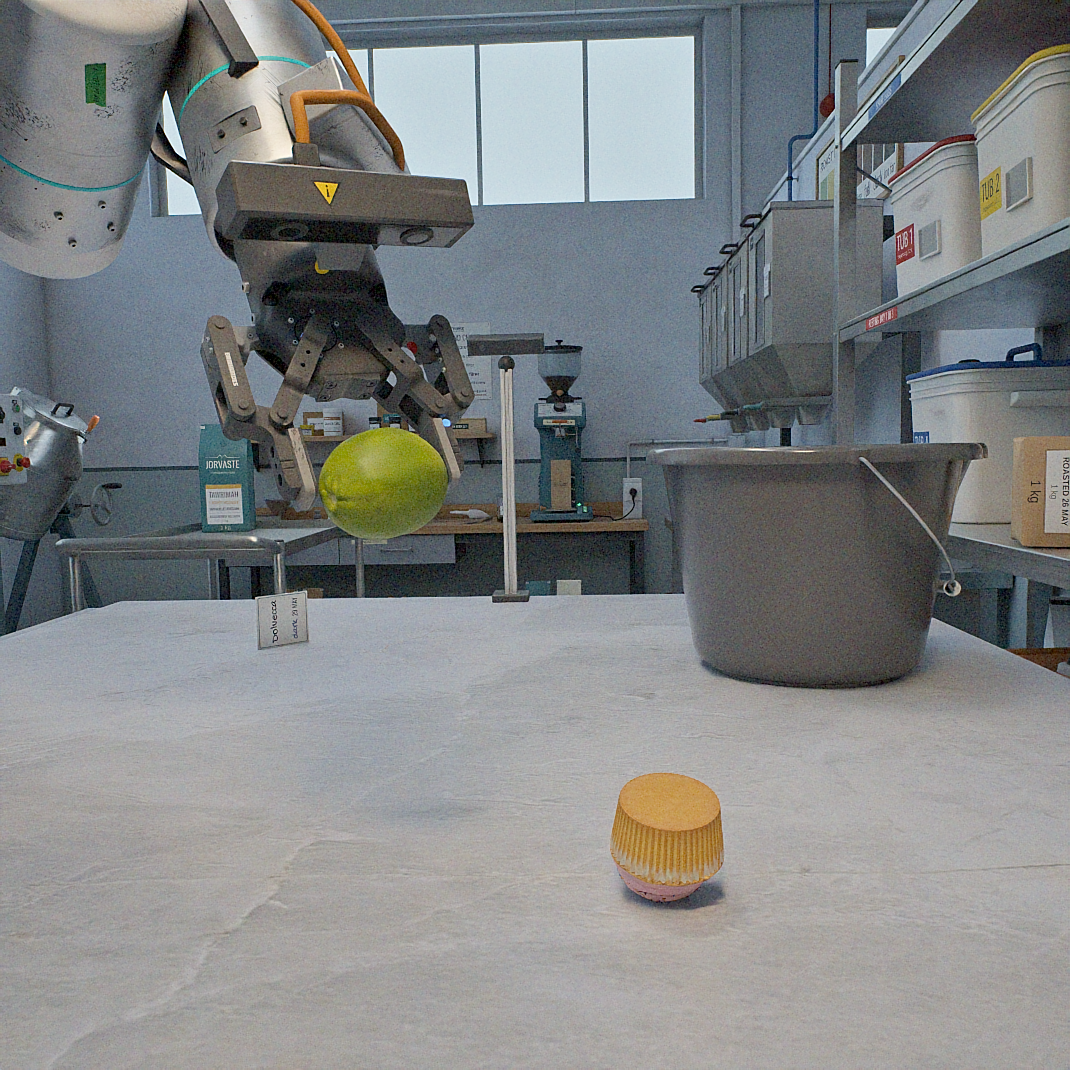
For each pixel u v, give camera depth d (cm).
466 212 48.9
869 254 257.3
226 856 57.4
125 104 52.3
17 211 57.3
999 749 74.7
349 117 49.5
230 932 48.2
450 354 53.2
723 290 340.3
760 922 48.1
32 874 55.4
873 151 306.4
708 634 99.7
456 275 490.1
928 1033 38.7
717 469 92.8
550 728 82.8
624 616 138.5
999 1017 39.7
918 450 86.4
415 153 499.2
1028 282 139.6
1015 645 215.6
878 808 63.0
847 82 189.0
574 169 496.3
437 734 81.7
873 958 44.5
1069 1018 39.6
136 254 496.6
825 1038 38.5
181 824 62.6
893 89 159.3
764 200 475.5
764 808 63.4
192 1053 38.4
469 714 87.8
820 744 76.8
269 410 47.0
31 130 52.4
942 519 93.3
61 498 373.7
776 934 46.9
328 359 49.4
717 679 99.3
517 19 477.4
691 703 90.1
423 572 504.8
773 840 58.2
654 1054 37.7
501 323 491.3
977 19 137.2
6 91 50.9
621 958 45.0
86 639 128.9
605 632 126.5
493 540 449.7
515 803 65.2
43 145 53.2
